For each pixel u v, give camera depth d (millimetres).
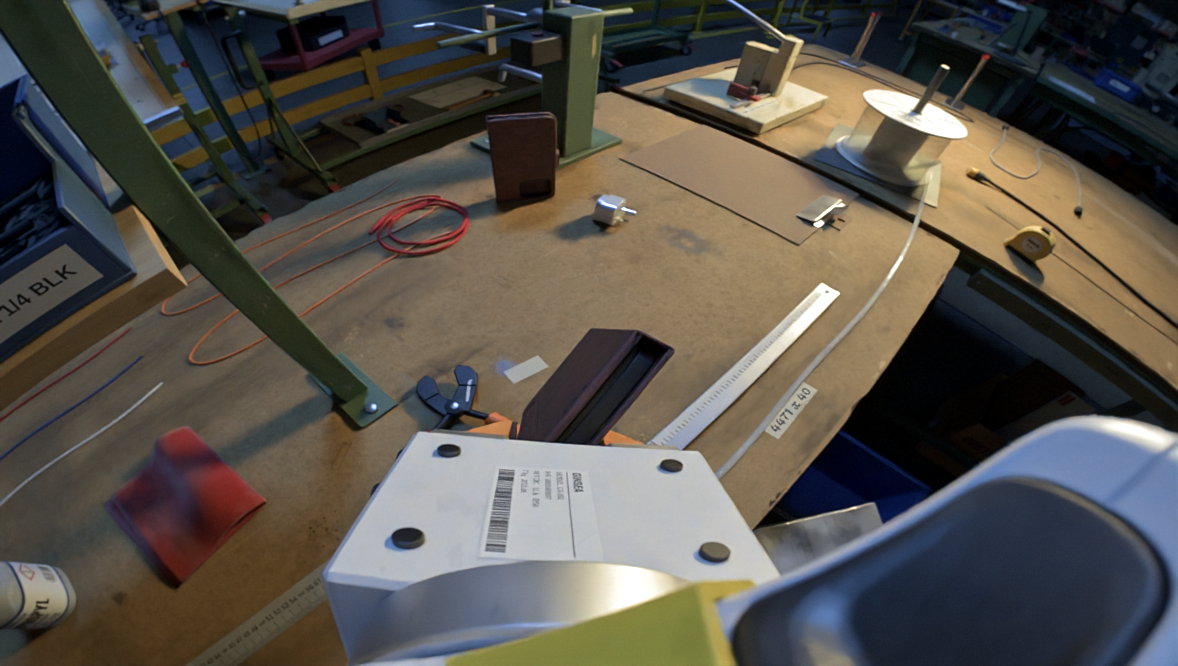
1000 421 1269
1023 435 1229
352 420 425
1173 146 1554
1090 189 930
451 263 555
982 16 3632
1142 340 598
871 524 575
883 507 1147
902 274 615
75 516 318
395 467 105
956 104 1114
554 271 559
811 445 449
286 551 342
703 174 706
